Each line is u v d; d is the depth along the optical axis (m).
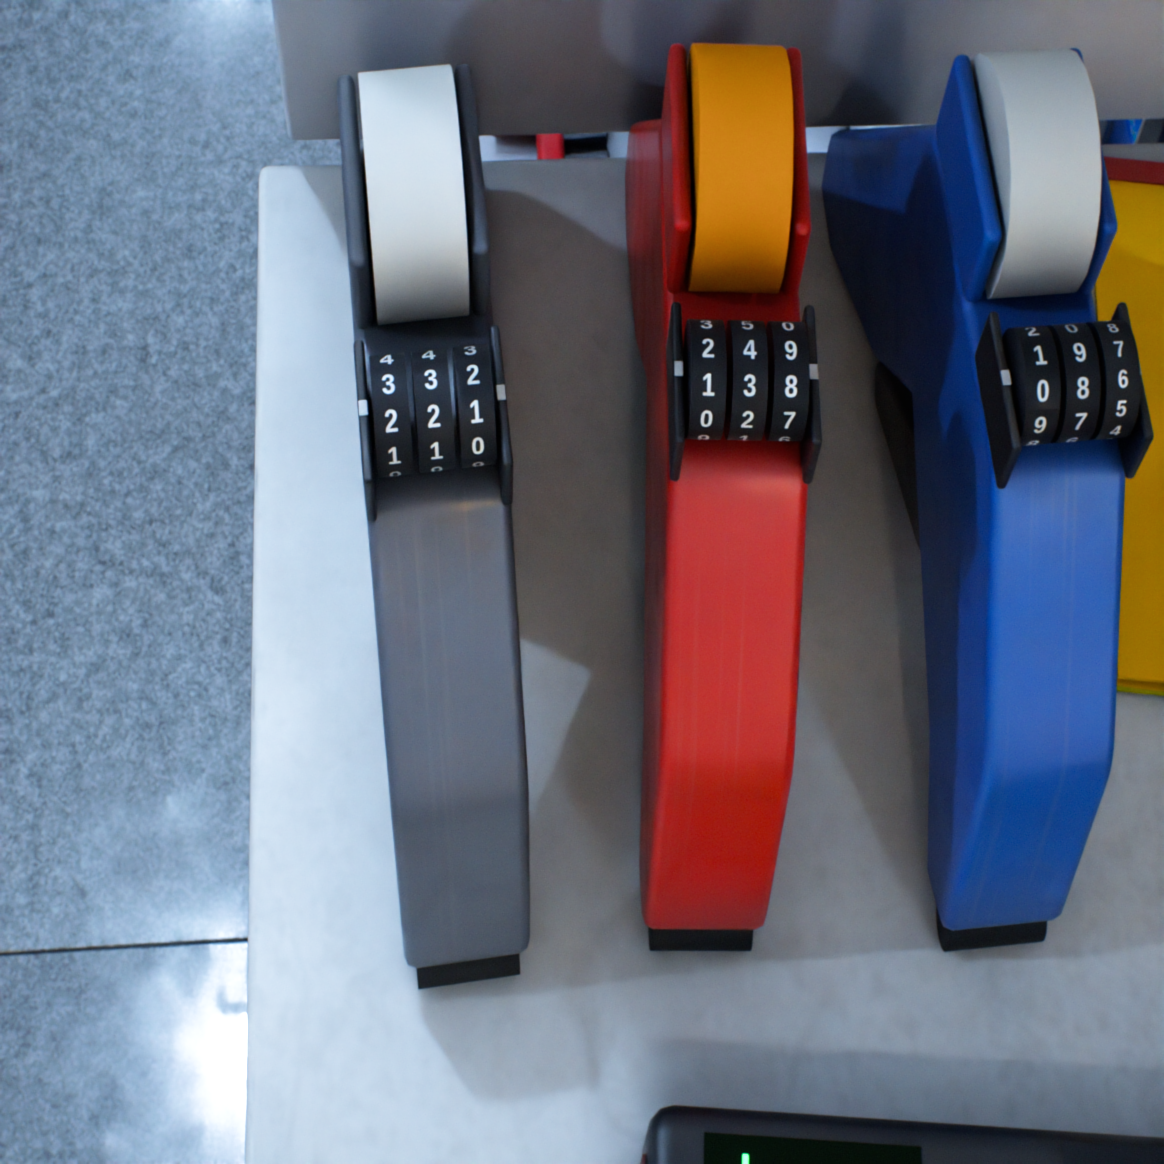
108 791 1.479
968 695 0.474
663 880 0.490
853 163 0.567
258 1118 0.499
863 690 0.553
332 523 0.562
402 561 0.436
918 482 0.512
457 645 0.443
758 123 0.436
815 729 0.547
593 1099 0.506
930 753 0.514
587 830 0.533
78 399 1.601
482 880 0.475
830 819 0.538
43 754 1.487
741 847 0.481
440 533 0.436
